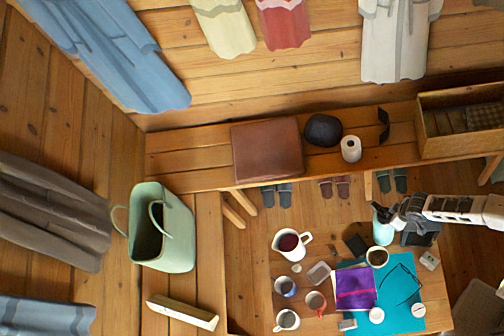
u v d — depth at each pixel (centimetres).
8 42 117.0
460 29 155.2
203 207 176.7
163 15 131.0
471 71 181.3
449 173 230.3
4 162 99.2
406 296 143.2
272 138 183.3
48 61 132.4
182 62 151.5
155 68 141.7
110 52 131.3
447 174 230.2
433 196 99.0
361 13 132.2
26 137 118.7
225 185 179.6
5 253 106.2
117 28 124.1
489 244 217.9
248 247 218.5
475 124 175.3
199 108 178.8
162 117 181.3
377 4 129.5
